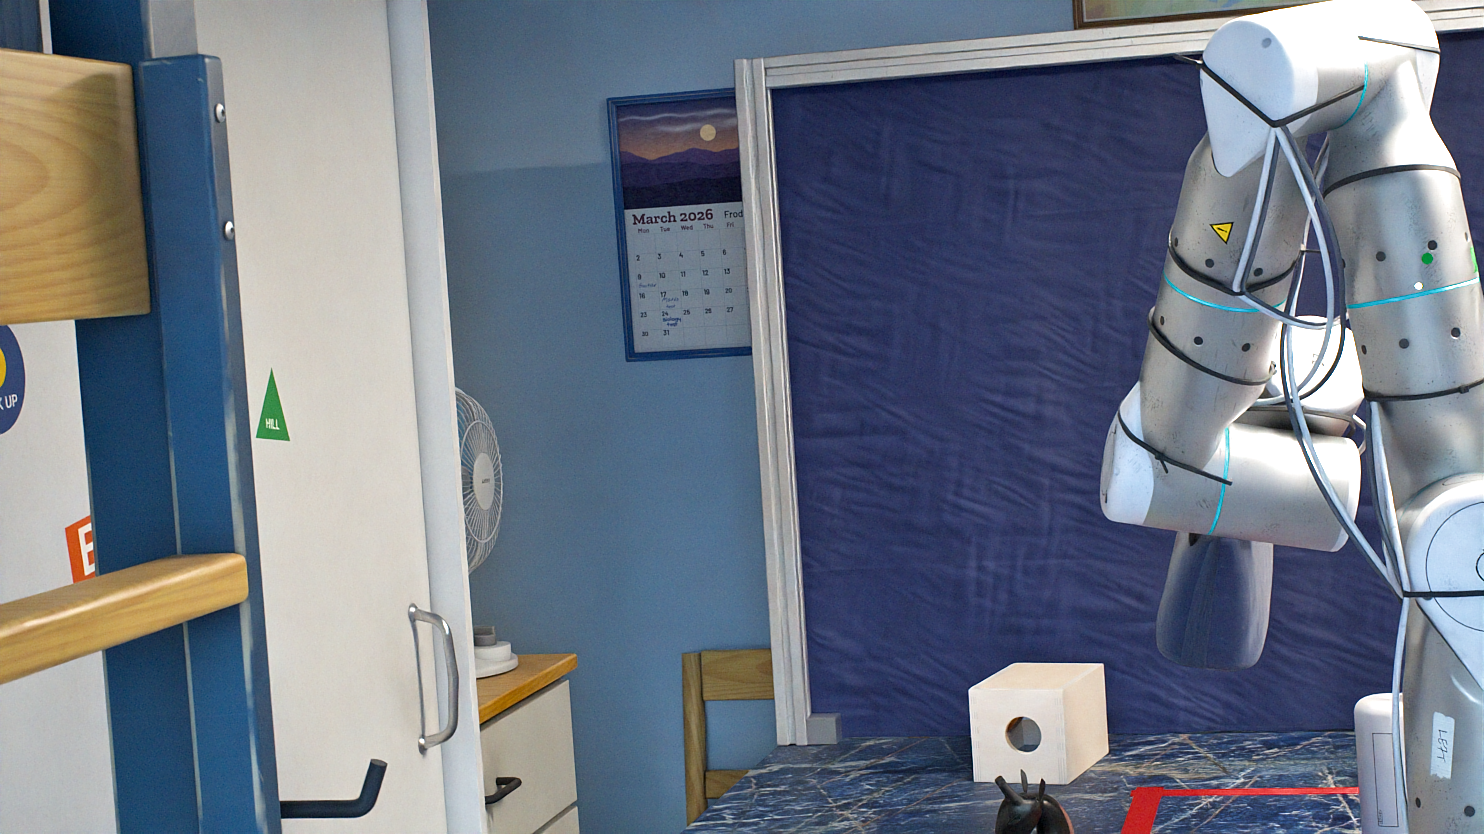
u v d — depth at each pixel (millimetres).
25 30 1229
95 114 1233
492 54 3949
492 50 3948
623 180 3899
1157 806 2761
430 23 3970
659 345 3911
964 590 3214
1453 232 1906
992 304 3177
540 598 4000
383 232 2562
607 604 3974
